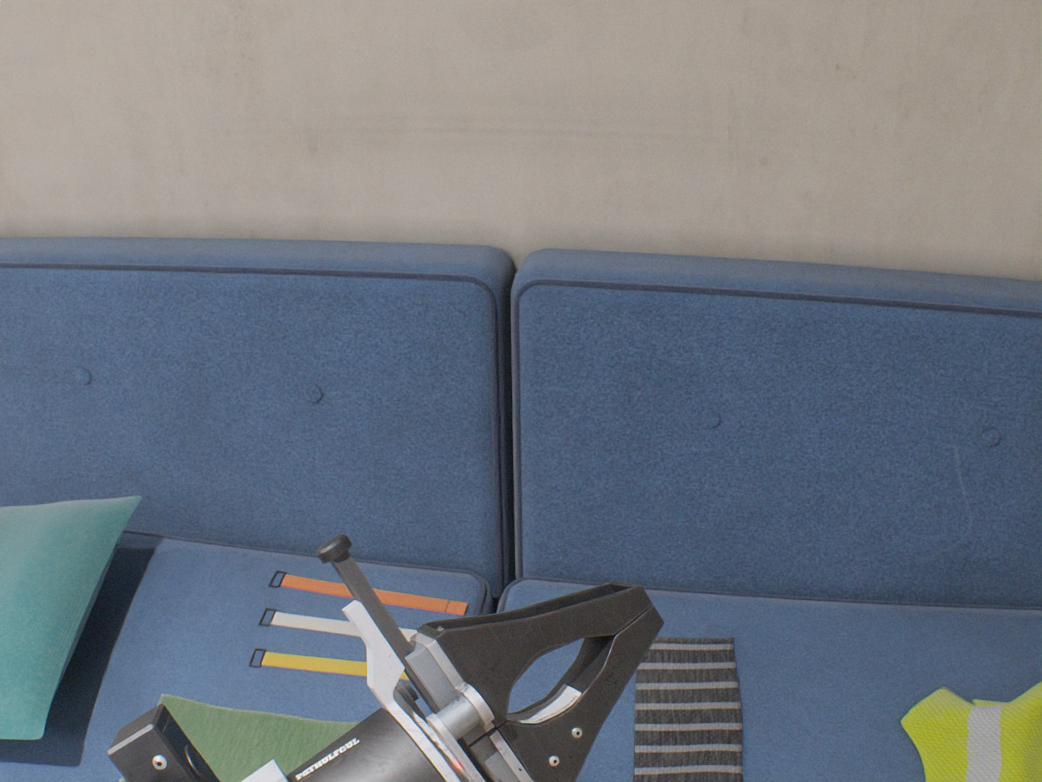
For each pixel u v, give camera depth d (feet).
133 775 1.287
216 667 3.929
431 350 4.197
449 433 4.349
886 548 4.232
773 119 3.873
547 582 4.293
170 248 4.391
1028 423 3.879
